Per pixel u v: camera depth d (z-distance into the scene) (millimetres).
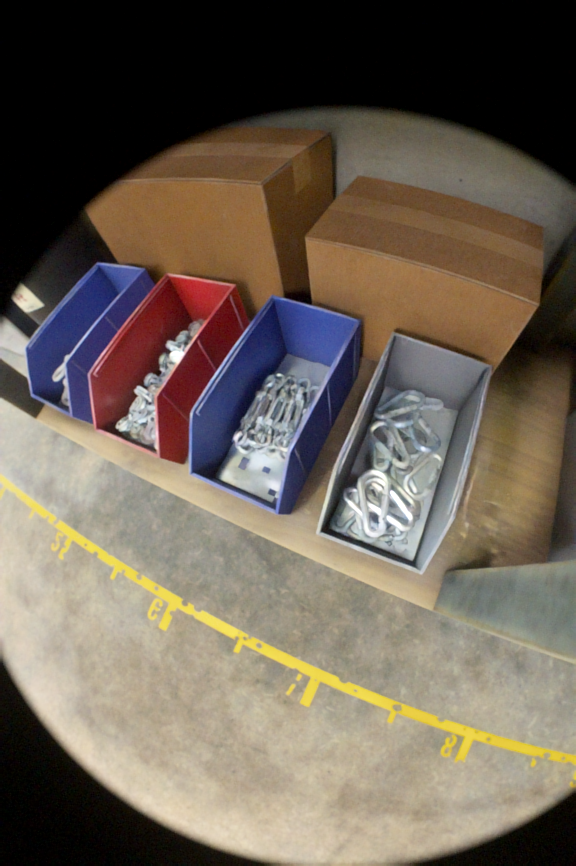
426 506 430
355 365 452
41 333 408
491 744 462
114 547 568
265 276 425
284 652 516
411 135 332
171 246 420
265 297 469
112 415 436
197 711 483
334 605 539
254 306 499
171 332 488
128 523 582
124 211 368
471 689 493
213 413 389
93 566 556
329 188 414
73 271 535
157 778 441
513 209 375
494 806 425
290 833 417
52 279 506
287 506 407
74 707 472
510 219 355
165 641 518
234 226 354
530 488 448
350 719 482
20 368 714
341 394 447
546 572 193
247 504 444
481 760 454
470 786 440
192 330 486
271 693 495
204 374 429
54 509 590
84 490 603
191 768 451
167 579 551
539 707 478
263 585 549
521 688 490
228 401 411
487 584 276
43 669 491
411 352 397
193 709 484
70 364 386
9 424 659
